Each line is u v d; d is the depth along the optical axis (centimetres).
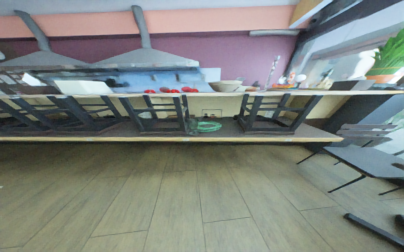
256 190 92.6
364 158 79.9
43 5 154.0
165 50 213.3
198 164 125.1
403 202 81.5
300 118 66.8
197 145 166.6
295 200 84.0
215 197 87.2
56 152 153.2
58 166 125.1
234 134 78.8
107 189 95.5
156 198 87.0
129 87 268.6
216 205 81.2
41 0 145.4
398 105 88.8
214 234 65.2
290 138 71.8
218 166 121.5
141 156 141.4
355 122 104.7
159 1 149.8
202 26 177.7
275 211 76.8
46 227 69.6
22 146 171.0
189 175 109.5
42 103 121.4
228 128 90.6
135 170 117.3
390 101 86.5
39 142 175.1
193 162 128.6
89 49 215.2
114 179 105.9
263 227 68.1
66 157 141.5
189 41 202.6
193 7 161.8
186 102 87.3
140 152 150.4
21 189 96.6
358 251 57.7
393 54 80.0
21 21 178.7
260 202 82.9
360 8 114.7
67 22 178.3
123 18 173.4
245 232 65.9
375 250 57.9
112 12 169.0
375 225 68.3
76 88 93.3
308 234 64.6
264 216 73.9
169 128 76.9
